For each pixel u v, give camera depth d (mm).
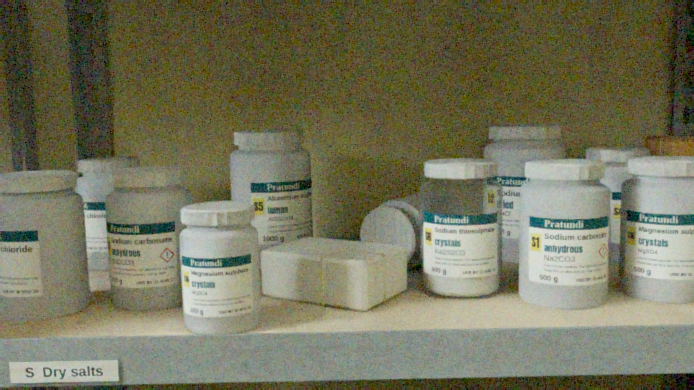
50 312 655
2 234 642
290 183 841
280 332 567
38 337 603
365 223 812
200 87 982
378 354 566
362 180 998
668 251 655
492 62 977
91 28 973
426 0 966
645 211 664
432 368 567
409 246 782
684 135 930
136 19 971
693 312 633
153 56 977
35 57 978
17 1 934
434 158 994
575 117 986
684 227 649
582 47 974
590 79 979
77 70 955
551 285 650
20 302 648
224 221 583
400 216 784
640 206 668
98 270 859
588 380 1034
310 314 654
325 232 1007
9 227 640
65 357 567
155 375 569
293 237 851
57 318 659
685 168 648
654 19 969
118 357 567
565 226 638
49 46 976
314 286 680
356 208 1003
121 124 989
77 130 950
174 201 677
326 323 625
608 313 635
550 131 838
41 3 969
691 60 964
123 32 973
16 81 970
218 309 587
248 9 969
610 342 564
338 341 565
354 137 990
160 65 979
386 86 981
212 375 568
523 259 675
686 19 957
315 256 679
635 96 982
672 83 980
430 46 974
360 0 967
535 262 658
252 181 836
